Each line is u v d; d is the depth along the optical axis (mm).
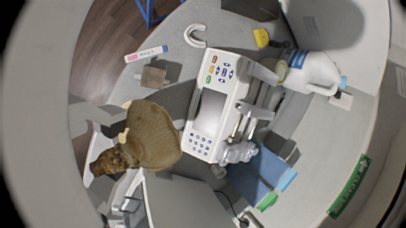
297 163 419
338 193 235
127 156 58
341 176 258
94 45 643
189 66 287
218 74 276
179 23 234
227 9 254
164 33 229
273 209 380
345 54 242
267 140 553
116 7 595
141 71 240
